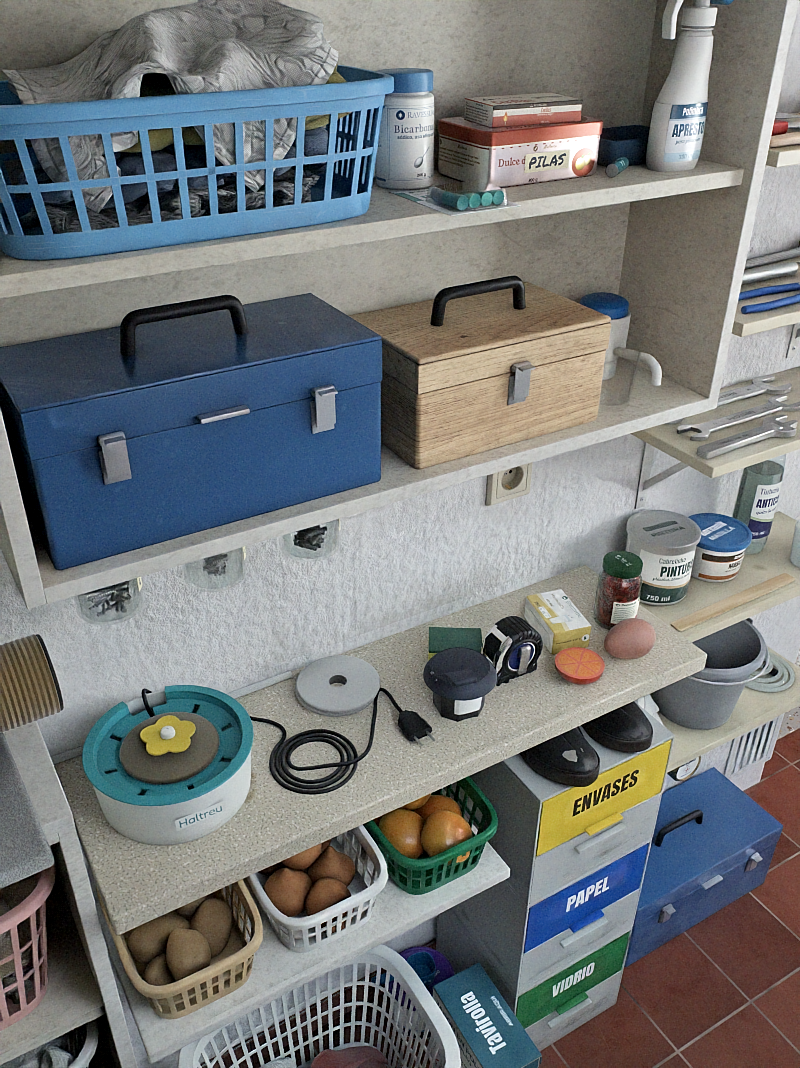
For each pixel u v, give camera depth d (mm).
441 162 1062
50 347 936
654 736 1497
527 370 1063
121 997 1522
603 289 1324
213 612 1255
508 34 1070
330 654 1402
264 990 1275
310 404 959
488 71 1079
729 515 1767
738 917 2058
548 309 1141
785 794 2356
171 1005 1208
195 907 1341
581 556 1598
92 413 846
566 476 1485
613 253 1303
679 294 1244
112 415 856
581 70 1141
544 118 1017
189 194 840
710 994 1907
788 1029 1846
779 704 1814
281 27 796
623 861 1613
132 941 1272
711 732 1749
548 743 1418
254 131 815
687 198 1190
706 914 2044
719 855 1966
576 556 1591
